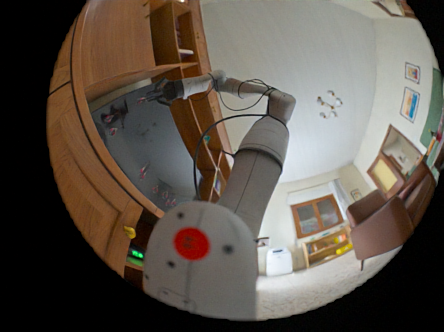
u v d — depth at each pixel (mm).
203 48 1248
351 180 2946
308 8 1526
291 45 1955
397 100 1378
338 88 2297
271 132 210
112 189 131
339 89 2306
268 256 1495
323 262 985
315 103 2490
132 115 434
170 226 59
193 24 941
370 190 2227
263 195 155
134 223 145
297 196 3106
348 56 1917
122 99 369
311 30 1766
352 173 3165
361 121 2690
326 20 1601
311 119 2675
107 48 178
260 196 153
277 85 2335
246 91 440
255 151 187
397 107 1411
